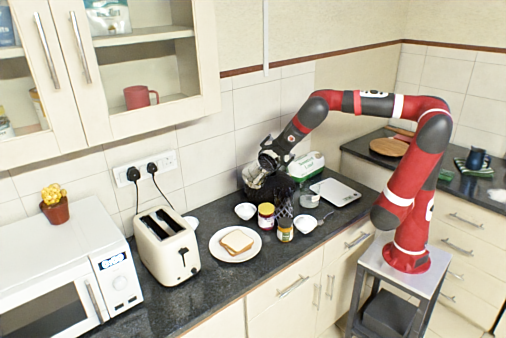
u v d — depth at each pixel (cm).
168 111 102.6
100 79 87.3
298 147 192.9
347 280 177.4
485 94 194.3
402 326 159.0
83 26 80.2
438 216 183.5
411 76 226.4
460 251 179.3
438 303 206.9
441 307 204.2
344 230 153.4
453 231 179.1
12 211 110.0
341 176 183.9
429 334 188.4
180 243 112.1
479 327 190.2
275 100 168.1
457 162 190.9
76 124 87.1
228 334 124.6
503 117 190.6
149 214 124.8
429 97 114.0
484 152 177.8
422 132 104.1
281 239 136.3
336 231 144.1
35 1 72.7
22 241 100.5
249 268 124.5
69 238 101.3
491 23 182.2
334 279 156.0
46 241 100.3
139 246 122.8
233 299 114.5
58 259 93.2
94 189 125.3
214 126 150.1
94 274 98.7
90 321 100.2
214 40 103.8
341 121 212.1
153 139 133.4
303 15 160.7
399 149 204.3
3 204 107.6
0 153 78.7
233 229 143.8
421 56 216.9
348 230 156.4
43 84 79.2
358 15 186.1
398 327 158.6
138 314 107.4
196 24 98.2
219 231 142.1
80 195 122.7
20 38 73.8
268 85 161.6
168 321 104.8
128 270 102.4
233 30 139.5
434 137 102.2
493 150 199.9
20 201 110.5
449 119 101.2
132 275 104.0
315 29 169.1
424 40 213.1
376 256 151.8
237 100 153.0
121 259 99.2
